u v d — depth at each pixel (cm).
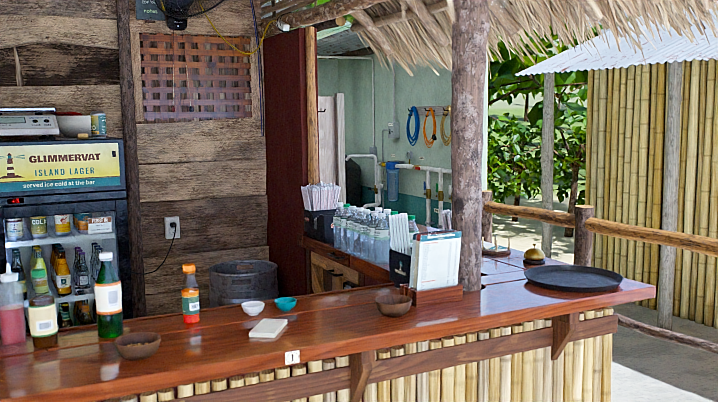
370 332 184.9
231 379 180.8
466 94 219.9
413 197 584.0
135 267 379.1
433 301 210.4
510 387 222.4
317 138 359.0
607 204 644.2
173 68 383.5
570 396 234.2
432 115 536.0
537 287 230.0
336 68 701.4
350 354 191.0
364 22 410.9
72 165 298.5
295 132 366.6
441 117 537.6
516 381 222.8
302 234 356.1
